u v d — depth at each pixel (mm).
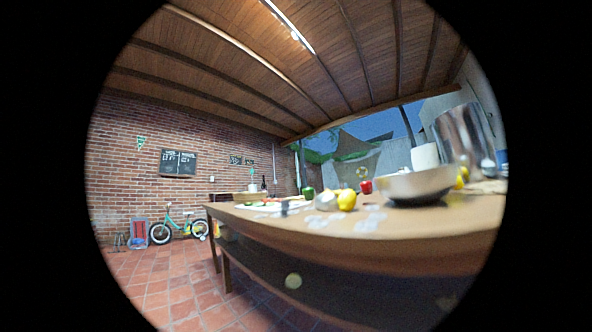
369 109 2511
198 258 1069
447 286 139
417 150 387
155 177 1467
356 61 1445
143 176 1295
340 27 947
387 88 1950
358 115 2690
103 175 723
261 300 603
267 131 3694
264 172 3625
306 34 1065
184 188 1878
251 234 433
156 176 1484
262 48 1207
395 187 241
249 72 1569
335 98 2395
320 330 359
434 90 1506
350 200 321
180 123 1921
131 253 687
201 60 1130
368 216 237
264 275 420
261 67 1518
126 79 748
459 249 68
